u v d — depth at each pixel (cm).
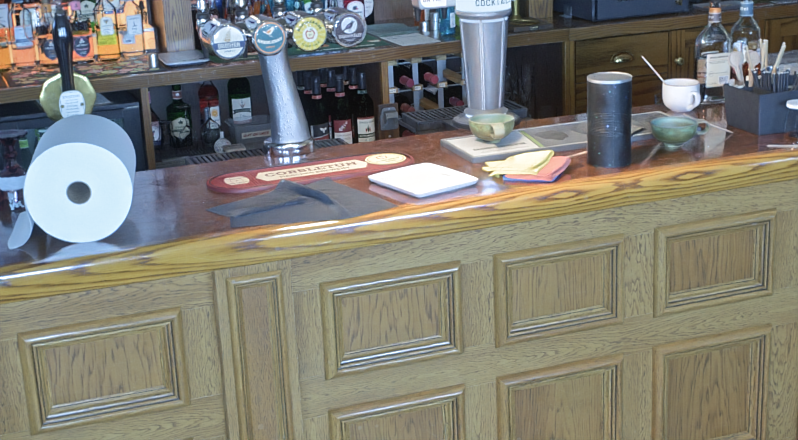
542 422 322.7
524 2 520.5
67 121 282.1
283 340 286.5
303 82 492.5
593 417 327.6
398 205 285.0
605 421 328.2
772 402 345.0
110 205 268.2
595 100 303.0
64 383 277.6
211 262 269.7
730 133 331.8
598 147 305.7
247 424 289.4
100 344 278.1
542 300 313.3
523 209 291.6
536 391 319.6
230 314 281.2
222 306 280.9
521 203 291.1
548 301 314.0
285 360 288.0
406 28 503.0
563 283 314.1
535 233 306.4
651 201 303.7
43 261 259.2
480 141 329.1
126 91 465.3
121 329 276.3
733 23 522.3
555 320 314.4
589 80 303.4
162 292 278.6
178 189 303.7
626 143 305.8
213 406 289.7
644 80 514.0
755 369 339.7
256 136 499.9
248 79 523.6
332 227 277.0
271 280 282.2
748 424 345.1
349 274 292.7
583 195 296.0
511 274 307.7
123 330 276.2
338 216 278.8
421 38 486.7
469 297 304.9
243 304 283.3
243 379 286.2
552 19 515.5
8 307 268.0
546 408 322.0
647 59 512.0
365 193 294.1
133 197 298.9
